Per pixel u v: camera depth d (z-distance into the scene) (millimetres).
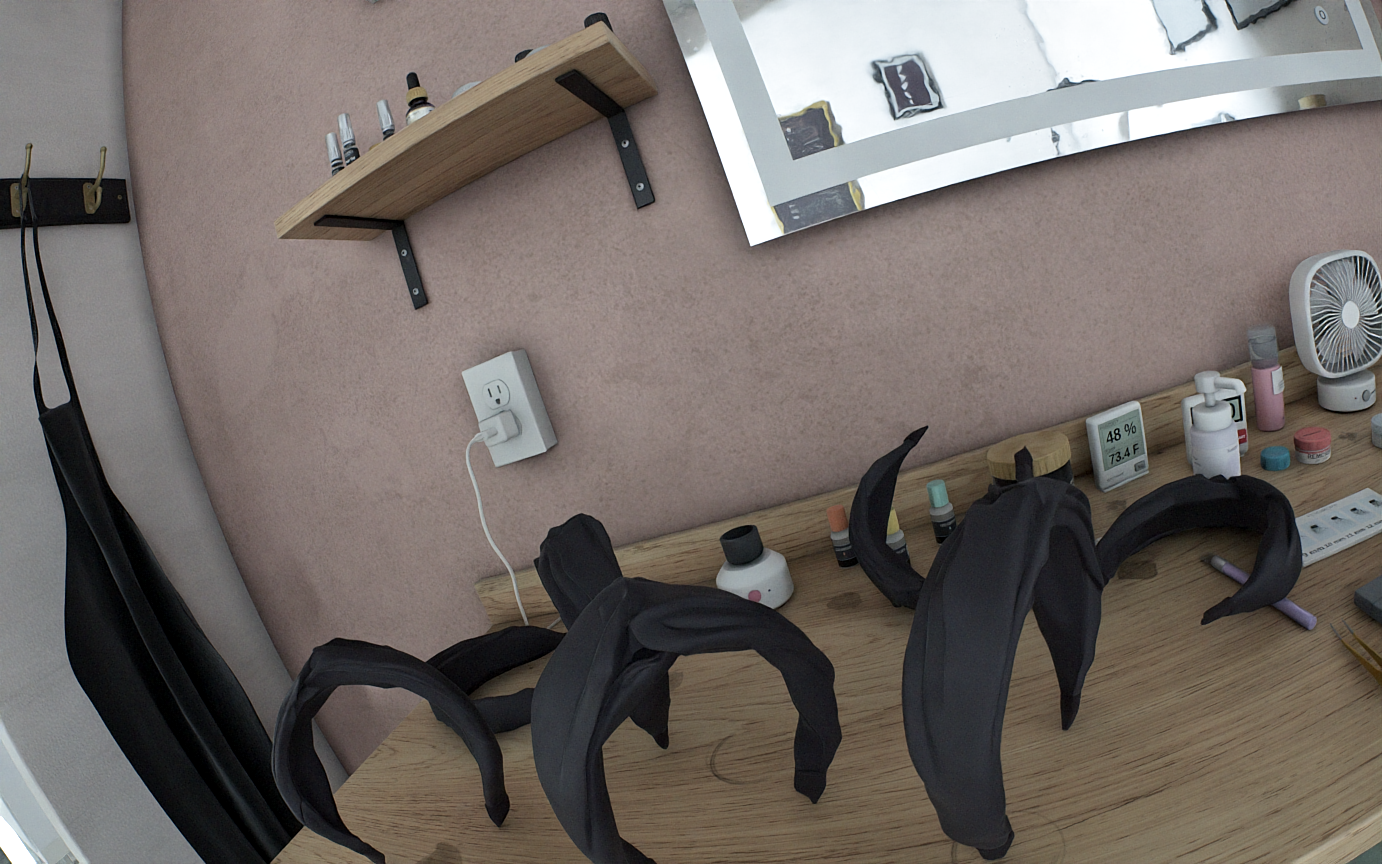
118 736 480
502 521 739
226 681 717
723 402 655
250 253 723
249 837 689
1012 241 562
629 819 347
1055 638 292
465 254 666
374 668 317
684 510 692
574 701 247
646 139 602
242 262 729
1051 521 211
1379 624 214
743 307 628
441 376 708
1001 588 203
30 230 542
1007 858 229
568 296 657
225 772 651
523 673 599
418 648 821
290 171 682
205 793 598
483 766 348
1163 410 554
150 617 612
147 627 605
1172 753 236
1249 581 272
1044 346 580
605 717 237
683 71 578
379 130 648
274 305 734
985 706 189
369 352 720
